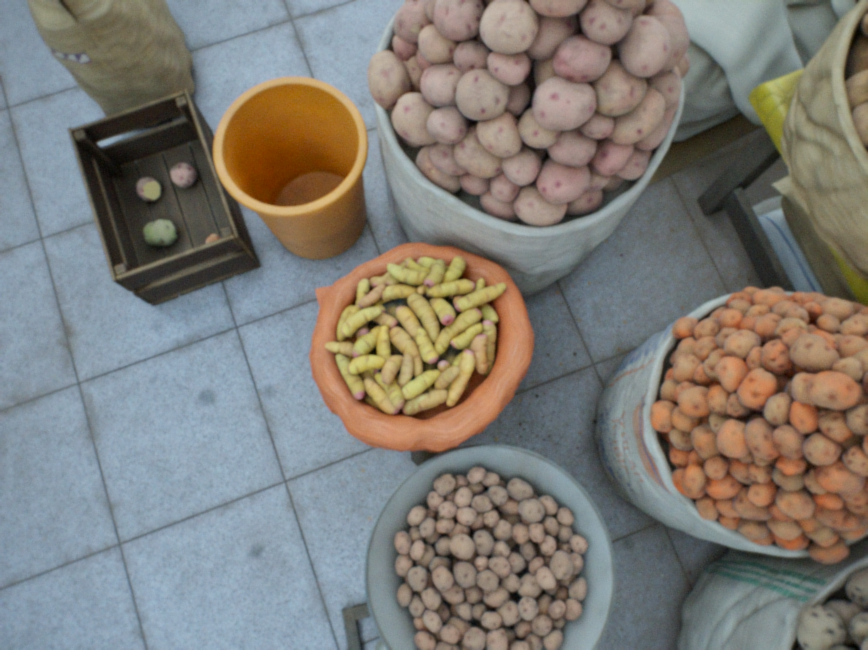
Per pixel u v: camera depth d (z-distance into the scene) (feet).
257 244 5.466
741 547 3.823
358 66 5.869
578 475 5.064
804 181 3.685
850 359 2.853
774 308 3.411
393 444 3.641
